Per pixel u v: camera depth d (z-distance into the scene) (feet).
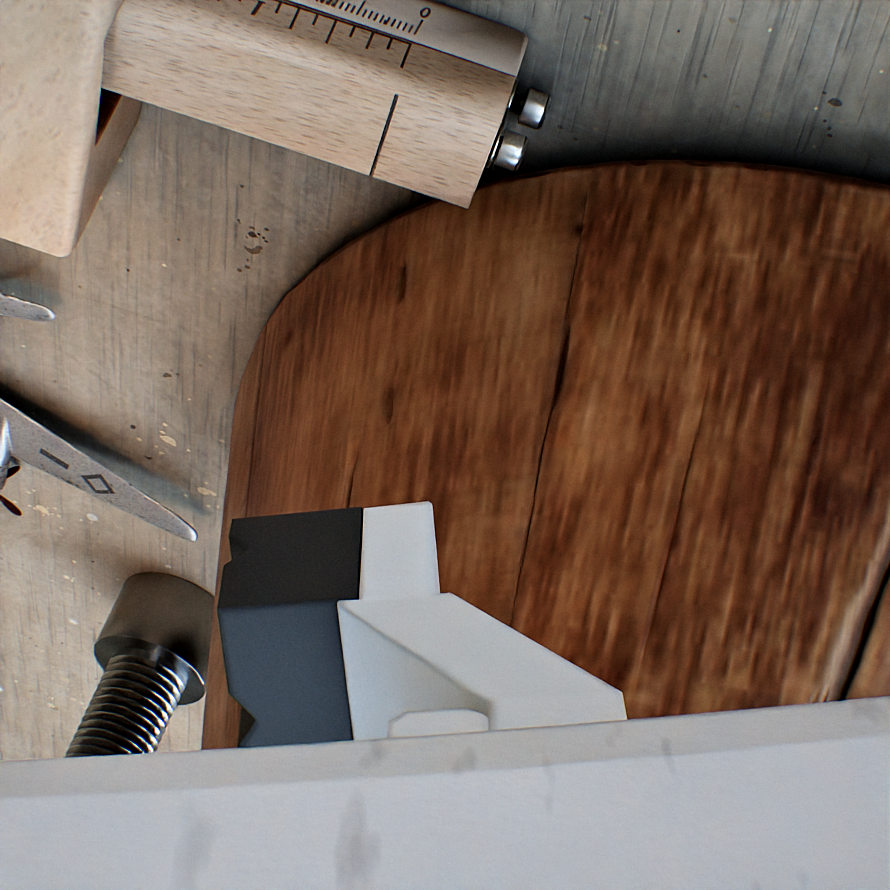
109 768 0.342
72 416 1.562
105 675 1.674
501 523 1.076
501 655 0.418
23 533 1.724
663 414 1.064
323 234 1.311
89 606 1.786
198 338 1.437
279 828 0.319
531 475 1.080
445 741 0.344
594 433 1.074
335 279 1.258
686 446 1.053
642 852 0.307
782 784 0.319
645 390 1.073
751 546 1.024
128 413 1.535
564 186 1.152
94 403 1.539
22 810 0.328
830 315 1.066
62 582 1.768
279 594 0.457
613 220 1.125
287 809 0.324
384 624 0.438
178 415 1.517
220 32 1.078
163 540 1.660
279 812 0.323
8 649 1.902
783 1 1.054
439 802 0.323
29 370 1.532
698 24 1.084
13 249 1.422
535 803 0.321
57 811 0.327
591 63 1.130
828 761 0.324
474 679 0.409
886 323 1.061
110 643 1.683
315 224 1.306
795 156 1.136
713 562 1.024
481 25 1.123
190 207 1.330
